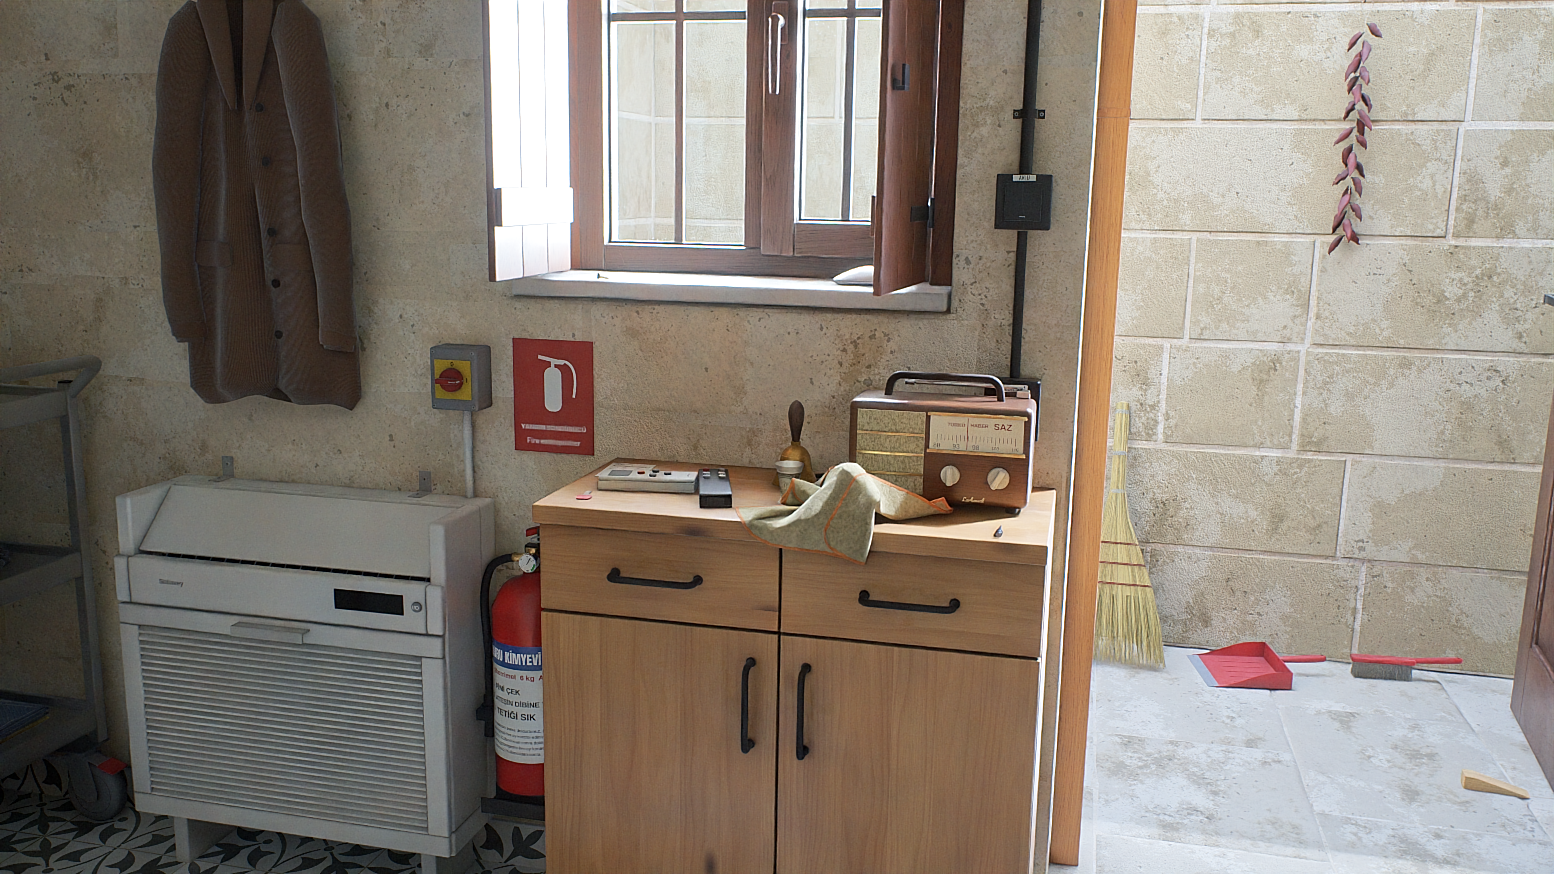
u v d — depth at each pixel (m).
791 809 1.917
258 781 2.291
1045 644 1.993
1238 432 3.517
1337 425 3.450
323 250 2.176
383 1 2.187
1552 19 3.159
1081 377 2.288
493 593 2.323
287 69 2.133
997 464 1.873
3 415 2.276
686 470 2.141
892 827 1.883
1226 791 2.783
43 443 2.524
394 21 2.188
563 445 2.253
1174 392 3.536
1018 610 1.778
